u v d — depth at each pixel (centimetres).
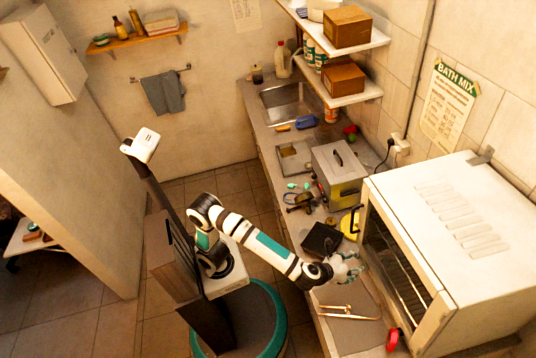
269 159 180.4
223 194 292.4
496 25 79.8
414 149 132.4
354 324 110.1
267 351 167.9
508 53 78.5
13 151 142.9
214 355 168.8
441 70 103.3
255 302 187.2
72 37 211.3
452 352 98.6
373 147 172.9
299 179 165.3
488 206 82.6
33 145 157.8
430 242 77.6
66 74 180.2
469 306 66.2
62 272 255.2
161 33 205.5
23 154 148.9
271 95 243.1
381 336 106.1
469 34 88.9
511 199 83.1
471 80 92.2
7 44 157.2
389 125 148.4
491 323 82.5
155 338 206.2
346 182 132.3
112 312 223.8
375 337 106.1
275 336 172.2
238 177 306.1
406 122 130.5
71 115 202.8
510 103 81.4
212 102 268.1
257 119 211.9
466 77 93.8
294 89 244.1
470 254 73.4
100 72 230.7
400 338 104.9
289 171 170.2
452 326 74.9
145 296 229.0
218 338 156.3
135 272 235.3
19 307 237.8
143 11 210.1
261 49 246.0
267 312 181.9
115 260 209.9
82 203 188.3
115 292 217.8
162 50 229.9
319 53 158.0
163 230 115.7
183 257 119.1
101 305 229.0
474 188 87.4
